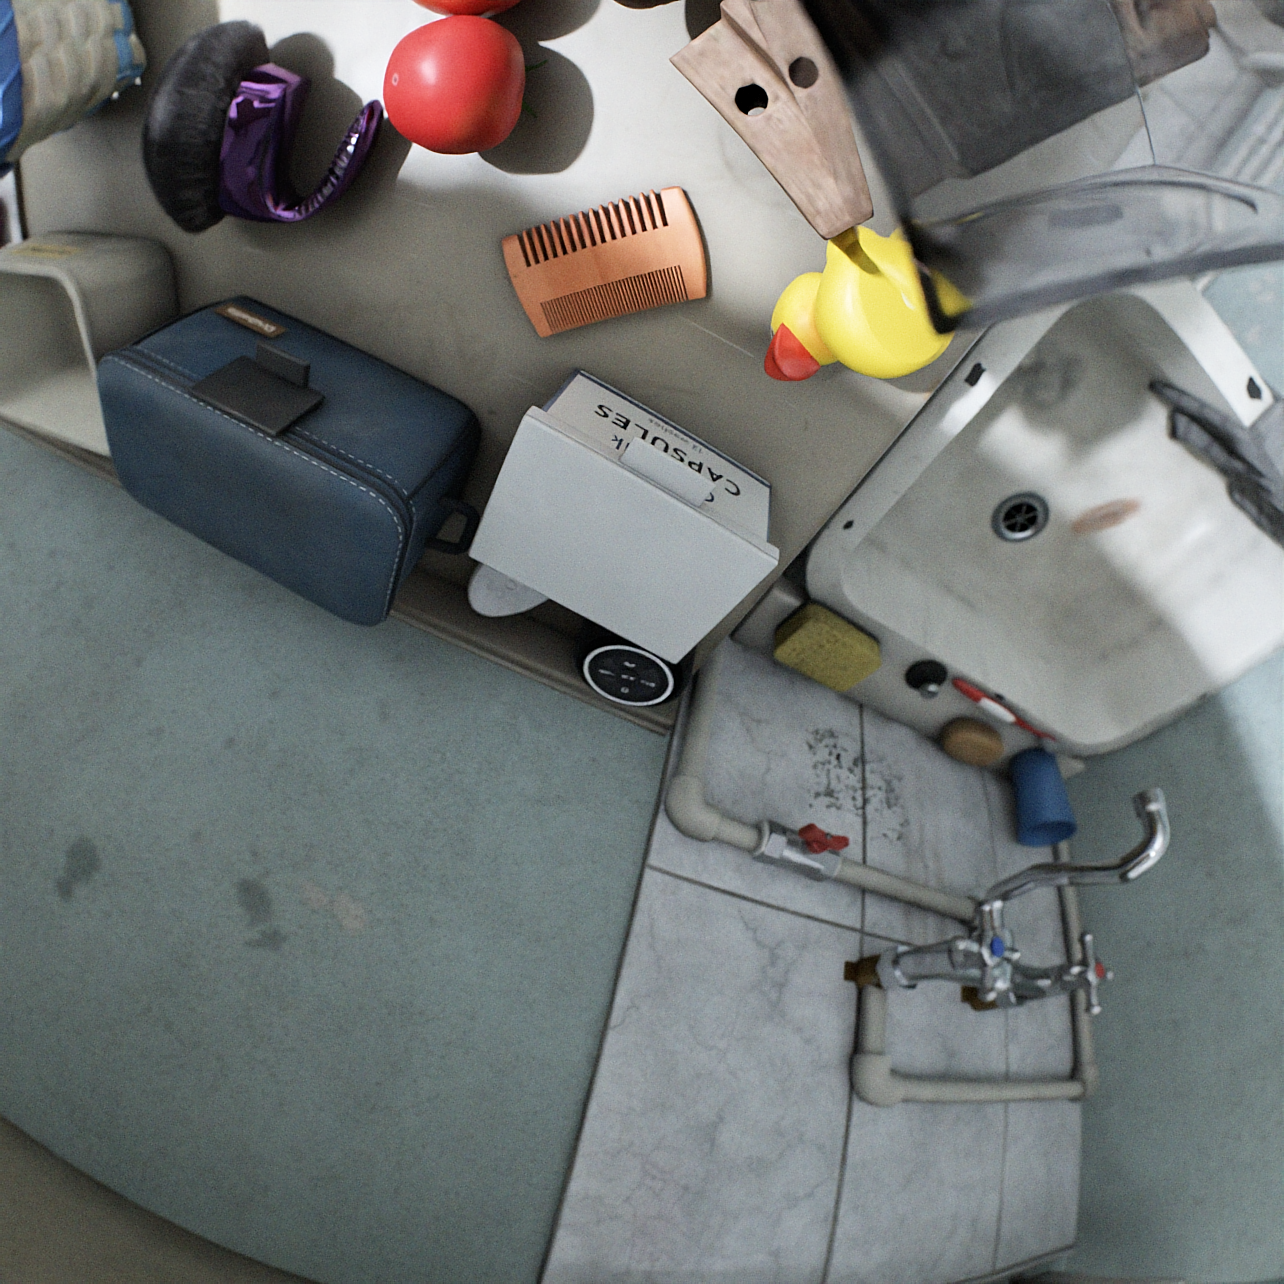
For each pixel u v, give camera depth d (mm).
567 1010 312
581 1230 227
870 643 480
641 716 450
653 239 222
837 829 463
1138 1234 231
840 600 471
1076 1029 420
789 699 530
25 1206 87
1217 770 410
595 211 222
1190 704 441
